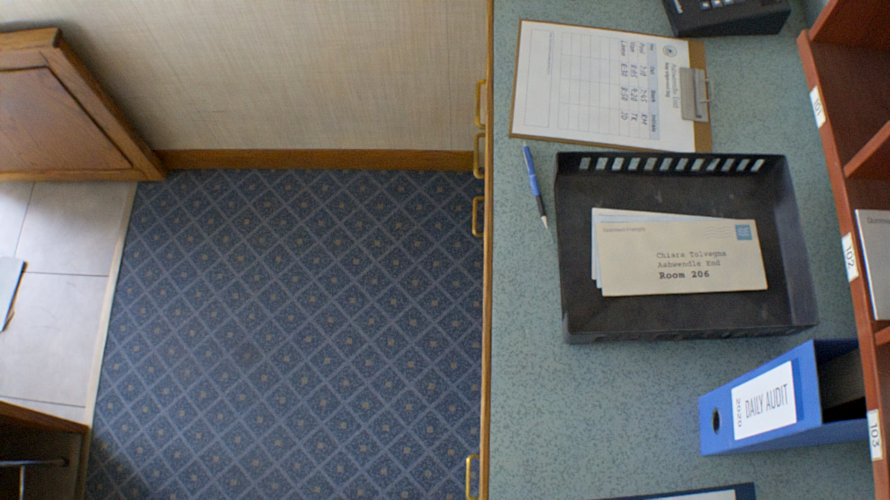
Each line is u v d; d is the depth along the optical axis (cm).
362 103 170.3
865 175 56.5
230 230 194.3
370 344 180.6
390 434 171.3
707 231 91.6
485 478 80.7
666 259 90.2
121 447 170.2
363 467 168.1
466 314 183.2
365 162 196.8
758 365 85.0
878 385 50.0
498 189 95.7
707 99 100.6
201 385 176.8
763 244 91.2
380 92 165.5
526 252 92.0
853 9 58.1
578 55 103.9
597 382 84.9
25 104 156.0
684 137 97.9
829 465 79.3
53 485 165.7
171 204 198.1
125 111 174.2
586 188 95.0
